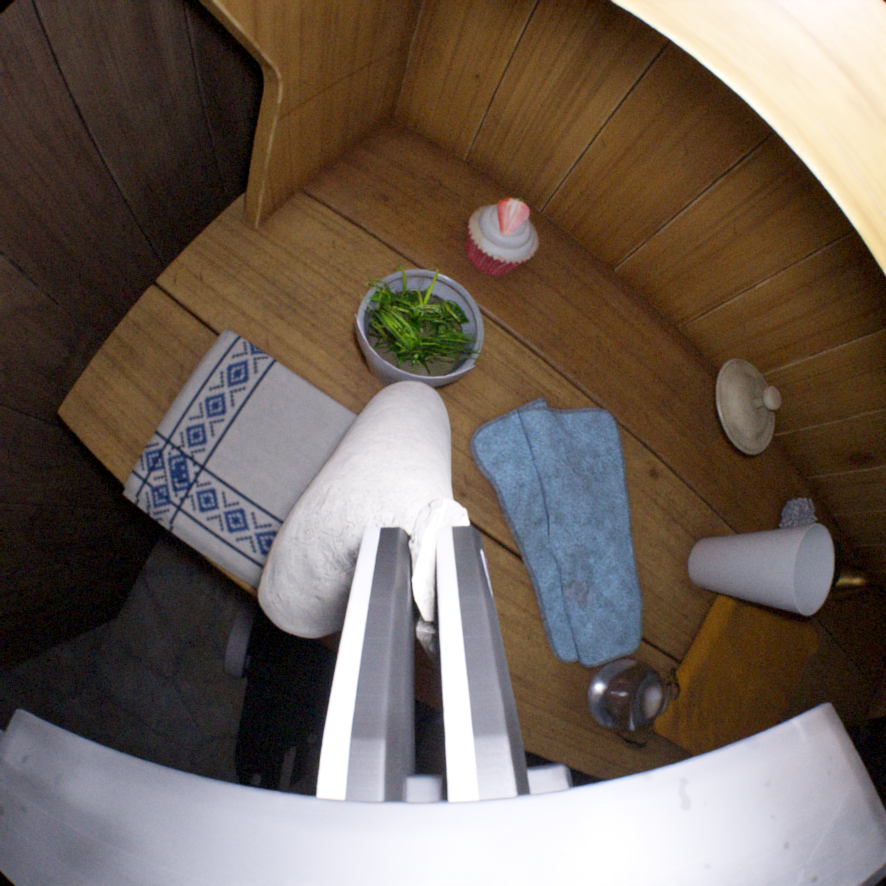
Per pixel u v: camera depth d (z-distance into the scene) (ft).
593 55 0.807
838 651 1.590
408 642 0.222
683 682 1.264
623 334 1.458
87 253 1.089
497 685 0.169
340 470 0.461
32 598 1.643
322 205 1.279
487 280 1.364
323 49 0.776
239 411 1.098
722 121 0.762
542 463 1.237
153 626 3.285
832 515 1.663
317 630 0.562
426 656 1.151
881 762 2.546
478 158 1.378
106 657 3.085
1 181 0.567
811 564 1.047
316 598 0.470
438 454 0.537
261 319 1.183
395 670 0.181
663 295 1.433
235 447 1.087
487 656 0.186
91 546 2.196
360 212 1.302
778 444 1.598
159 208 1.303
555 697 1.214
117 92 0.731
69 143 0.711
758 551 1.073
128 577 3.065
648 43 0.690
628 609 1.235
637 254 1.353
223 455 1.074
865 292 0.823
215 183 1.512
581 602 1.211
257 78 1.213
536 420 1.248
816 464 1.513
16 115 0.472
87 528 2.059
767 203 0.869
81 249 1.049
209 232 1.178
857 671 1.639
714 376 1.543
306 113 0.957
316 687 3.009
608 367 1.420
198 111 1.101
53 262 0.954
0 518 1.202
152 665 3.211
